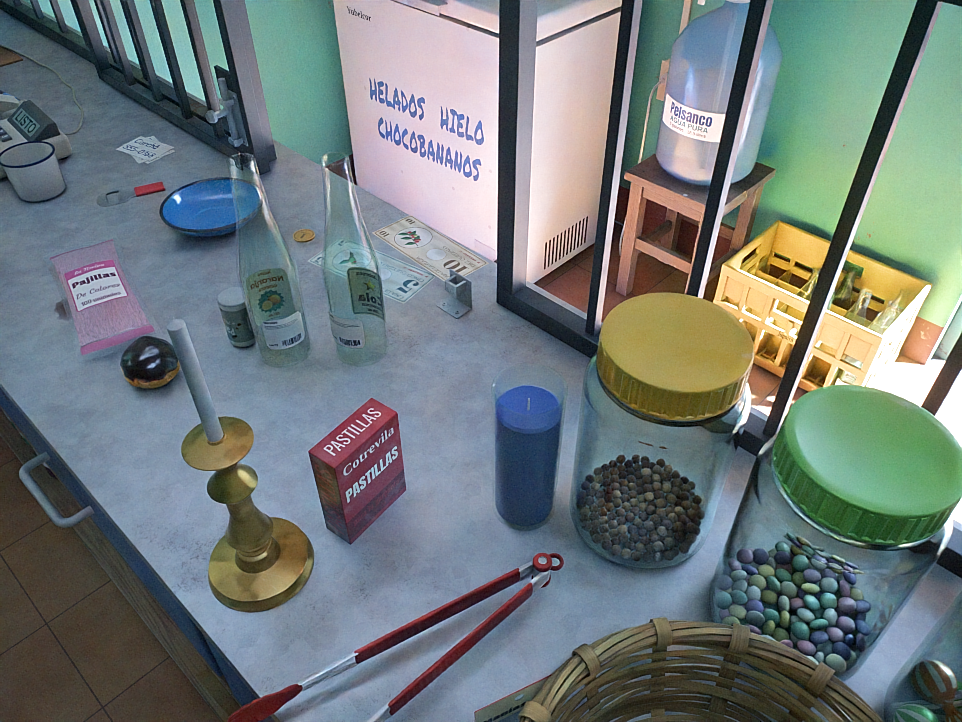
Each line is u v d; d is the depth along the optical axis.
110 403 0.802
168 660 1.554
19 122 1.175
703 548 0.670
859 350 1.923
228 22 0.988
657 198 2.142
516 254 0.856
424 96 2.227
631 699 0.549
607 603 0.633
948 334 2.147
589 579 0.649
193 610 0.630
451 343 0.867
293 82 2.479
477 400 0.802
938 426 0.491
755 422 0.744
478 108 2.094
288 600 0.636
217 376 0.830
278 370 0.837
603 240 0.753
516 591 0.641
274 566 0.640
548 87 1.983
